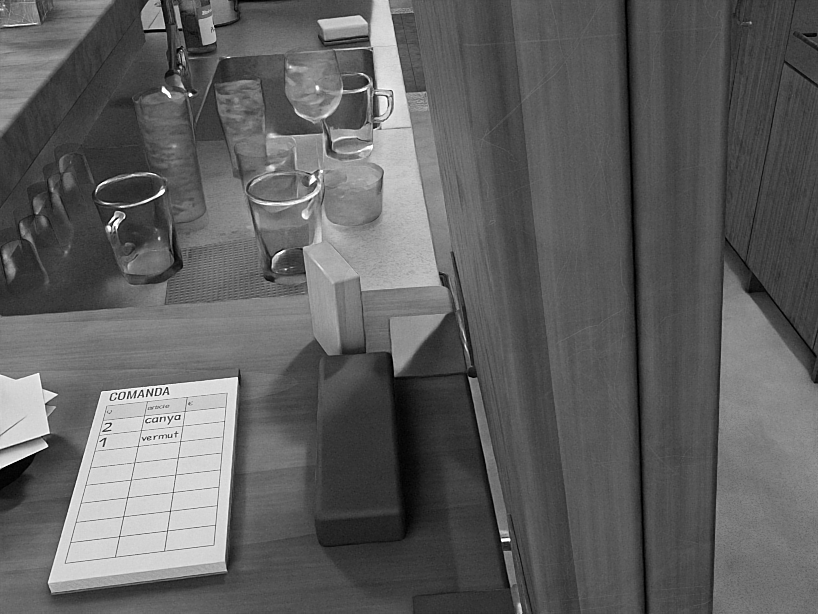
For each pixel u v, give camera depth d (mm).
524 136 187
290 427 465
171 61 1413
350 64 1708
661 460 240
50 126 971
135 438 452
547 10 173
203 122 1461
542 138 187
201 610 370
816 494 1869
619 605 272
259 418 473
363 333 491
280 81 1717
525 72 179
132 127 1392
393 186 1172
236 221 1106
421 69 4313
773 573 1703
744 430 2045
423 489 423
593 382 224
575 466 239
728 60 181
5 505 426
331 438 424
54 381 508
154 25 1888
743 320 2415
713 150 191
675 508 251
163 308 569
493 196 194
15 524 416
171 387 487
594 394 226
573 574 263
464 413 469
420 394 484
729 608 1641
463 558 387
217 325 549
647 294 211
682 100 185
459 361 504
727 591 1672
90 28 1144
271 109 1746
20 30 1144
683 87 183
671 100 185
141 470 432
